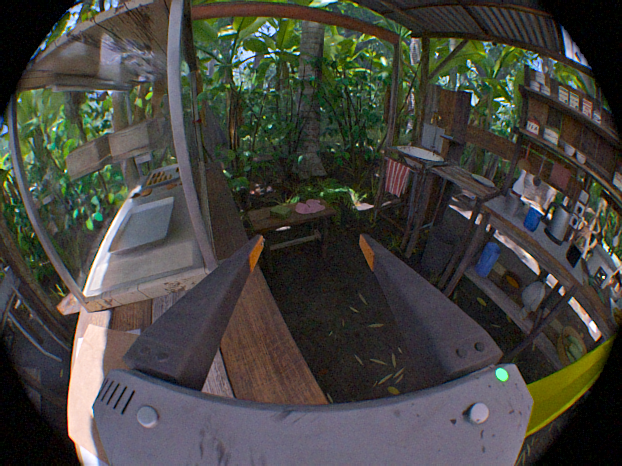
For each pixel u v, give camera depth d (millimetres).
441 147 1692
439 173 1307
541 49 384
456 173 1343
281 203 2397
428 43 1311
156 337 59
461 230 2202
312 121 2525
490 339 51
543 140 636
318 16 974
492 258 1086
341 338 1215
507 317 1159
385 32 1185
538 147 775
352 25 1088
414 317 74
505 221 877
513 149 1039
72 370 182
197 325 69
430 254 1584
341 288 1550
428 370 56
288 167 2706
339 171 3080
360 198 2633
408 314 79
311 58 2049
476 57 1858
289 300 1455
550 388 315
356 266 1740
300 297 1477
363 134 2212
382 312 1365
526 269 1577
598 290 291
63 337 737
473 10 602
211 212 723
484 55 1673
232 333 364
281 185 2685
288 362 324
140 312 367
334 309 1398
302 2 1452
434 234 1688
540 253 687
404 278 100
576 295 426
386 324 1284
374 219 2210
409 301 82
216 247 569
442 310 73
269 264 1615
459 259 1785
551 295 782
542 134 718
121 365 249
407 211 2338
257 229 1392
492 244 1157
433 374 52
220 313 85
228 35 3899
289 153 2533
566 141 541
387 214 2437
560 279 550
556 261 569
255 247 149
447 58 1263
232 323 382
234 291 105
